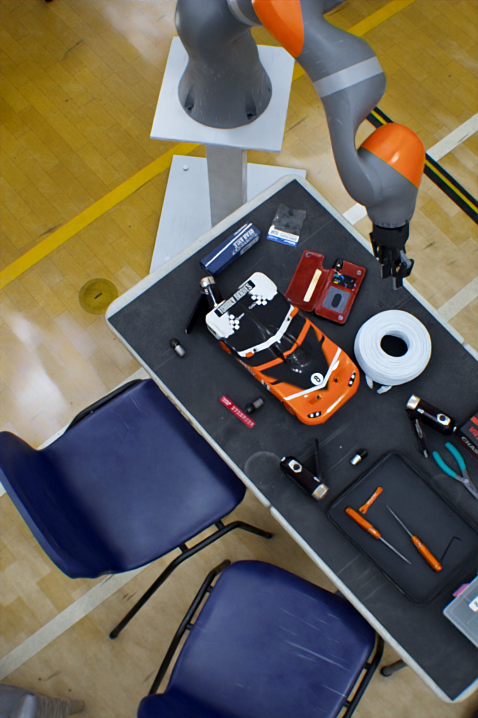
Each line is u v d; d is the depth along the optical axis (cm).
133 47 360.7
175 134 260.8
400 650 216.5
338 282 244.9
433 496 227.4
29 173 342.6
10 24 365.7
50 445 261.8
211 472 259.4
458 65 357.6
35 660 286.6
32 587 294.3
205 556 297.6
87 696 283.0
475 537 224.0
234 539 299.3
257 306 233.0
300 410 225.9
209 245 249.9
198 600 251.8
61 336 321.8
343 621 245.9
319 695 240.4
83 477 260.5
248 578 249.6
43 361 318.9
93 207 337.6
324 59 191.6
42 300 326.2
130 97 353.0
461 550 223.0
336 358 229.0
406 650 215.9
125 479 260.5
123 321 243.1
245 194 318.7
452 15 365.9
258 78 254.3
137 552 253.1
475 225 334.7
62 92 354.2
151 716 210.4
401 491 227.9
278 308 232.9
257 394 236.7
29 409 313.5
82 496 258.2
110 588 294.2
